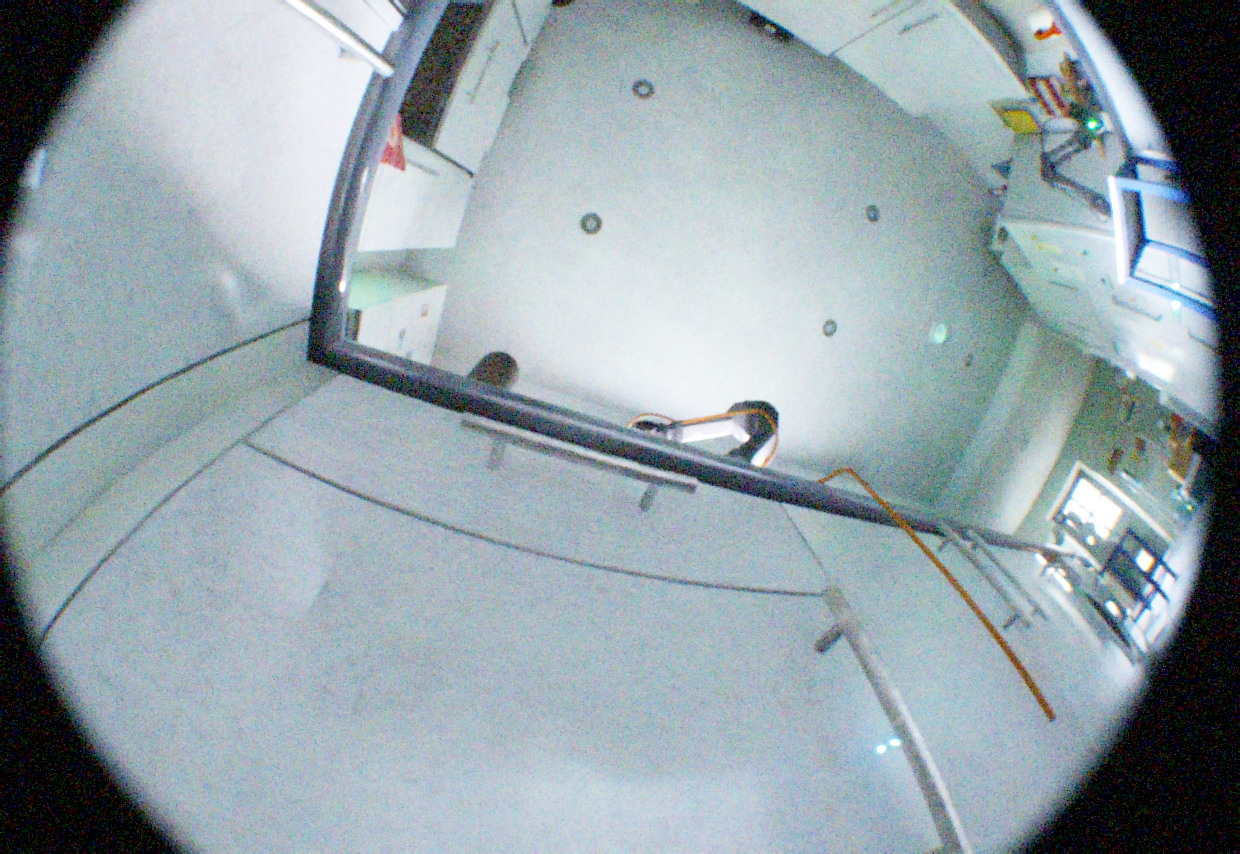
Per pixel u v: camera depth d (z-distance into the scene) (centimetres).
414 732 10.1
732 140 150.0
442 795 8.1
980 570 32.4
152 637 6.0
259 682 8.3
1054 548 68.9
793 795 10.2
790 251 171.4
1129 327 63.0
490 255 168.6
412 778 8.2
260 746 6.0
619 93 140.7
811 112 141.9
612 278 175.4
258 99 12.6
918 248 168.6
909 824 6.7
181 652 6.7
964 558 41.5
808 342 190.3
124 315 9.2
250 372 23.3
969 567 38.9
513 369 55.8
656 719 14.1
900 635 22.8
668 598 22.3
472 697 12.6
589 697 14.5
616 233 167.3
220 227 15.1
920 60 77.6
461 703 12.2
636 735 13.0
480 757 10.2
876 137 144.3
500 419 36.6
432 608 16.1
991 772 7.6
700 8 120.0
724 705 15.5
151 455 13.0
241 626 9.8
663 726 13.8
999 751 9.0
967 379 203.5
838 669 18.8
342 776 7.0
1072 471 227.1
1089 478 201.5
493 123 122.7
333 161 24.2
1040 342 193.2
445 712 11.5
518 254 169.1
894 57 86.4
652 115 145.4
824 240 168.9
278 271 23.3
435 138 88.6
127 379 10.3
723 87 138.9
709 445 210.6
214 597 9.9
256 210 18.0
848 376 198.8
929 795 6.6
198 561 10.7
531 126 145.7
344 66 18.3
